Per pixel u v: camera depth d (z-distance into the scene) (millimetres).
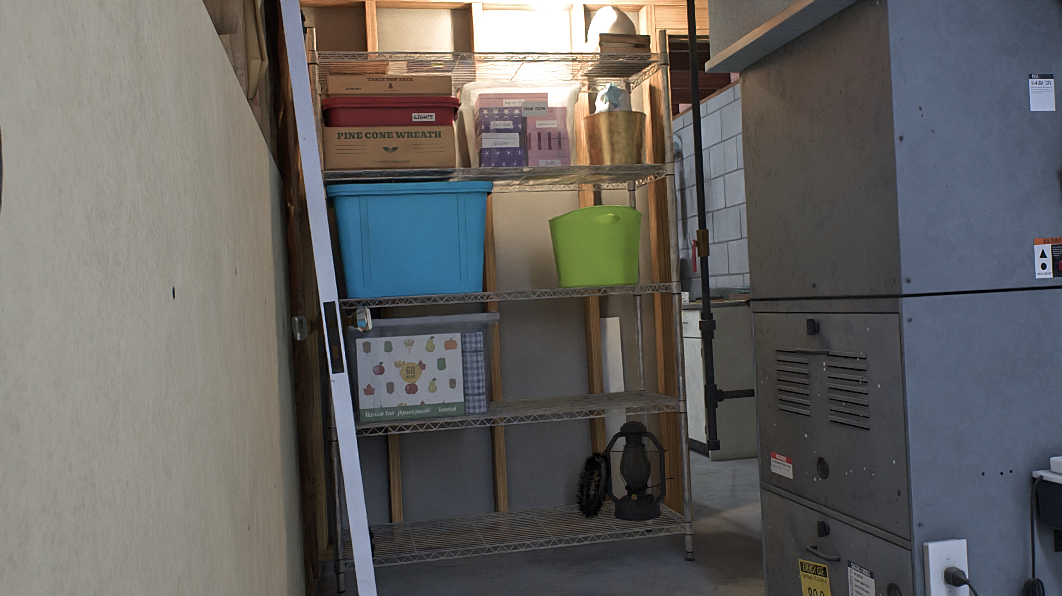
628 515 3234
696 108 2380
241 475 1005
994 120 1777
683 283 6331
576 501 3690
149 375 558
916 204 1741
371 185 2950
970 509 1759
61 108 405
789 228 2153
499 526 3252
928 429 1742
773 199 2224
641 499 3254
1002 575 1772
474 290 3068
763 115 2252
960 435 1756
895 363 1765
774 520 2306
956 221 1758
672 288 3152
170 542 595
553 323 3677
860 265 1868
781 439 2246
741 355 5011
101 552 431
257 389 1242
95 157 458
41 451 354
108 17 501
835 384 1981
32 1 372
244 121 1260
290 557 1713
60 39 409
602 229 3137
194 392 721
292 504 1853
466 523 3324
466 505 3599
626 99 3268
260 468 1225
